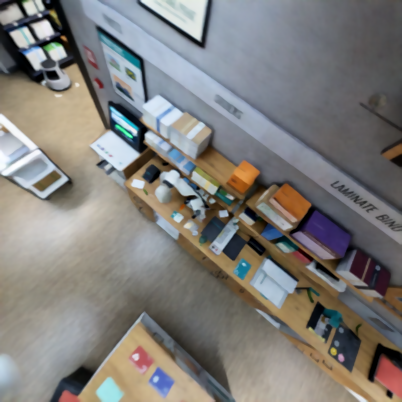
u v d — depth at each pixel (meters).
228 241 2.336
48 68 3.632
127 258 3.026
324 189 1.373
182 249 3.191
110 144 2.603
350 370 2.096
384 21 0.694
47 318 2.616
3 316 2.559
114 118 2.431
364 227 1.383
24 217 3.035
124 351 1.889
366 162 1.067
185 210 2.500
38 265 2.825
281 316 2.200
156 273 3.005
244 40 1.029
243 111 1.311
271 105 1.187
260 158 1.560
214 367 2.675
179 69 1.410
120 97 2.333
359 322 2.294
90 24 1.740
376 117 0.901
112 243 3.075
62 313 2.658
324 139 1.126
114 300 2.798
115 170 2.803
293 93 1.058
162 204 2.487
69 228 3.067
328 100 0.976
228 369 2.688
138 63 1.661
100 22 1.594
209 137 1.699
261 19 0.919
